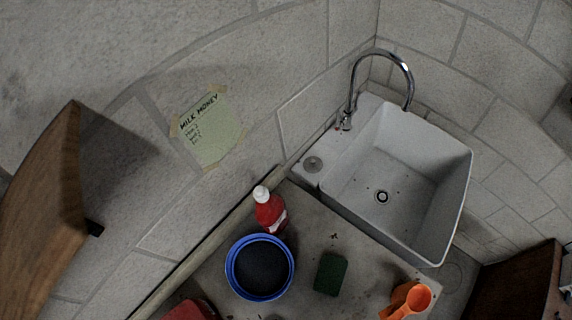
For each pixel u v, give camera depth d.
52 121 0.117
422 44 0.580
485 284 0.810
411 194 0.895
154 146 0.271
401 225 0.818
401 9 0.539
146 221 0.316
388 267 0.441
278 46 0.365
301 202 0.575
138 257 0.329
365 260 0.461
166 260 0.412
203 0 0.206
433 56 0.580
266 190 0.374
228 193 0.492
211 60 0.275
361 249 0.479
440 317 0.874
